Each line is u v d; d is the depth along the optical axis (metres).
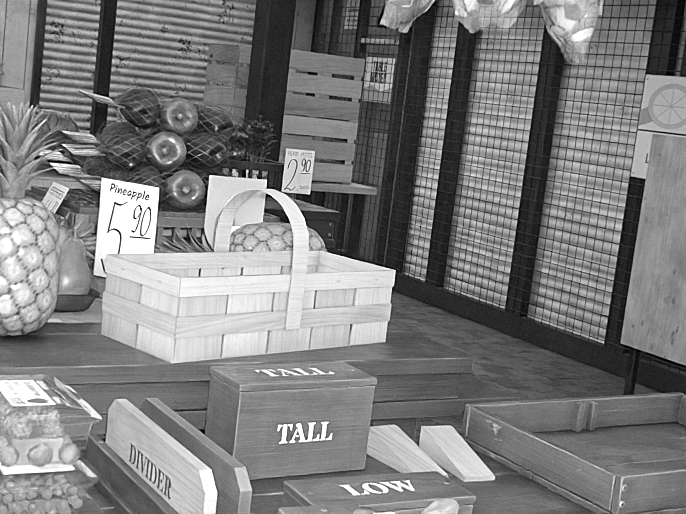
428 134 7.339
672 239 4.136
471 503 1.141
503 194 6.525
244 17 8.167
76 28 7.588
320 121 4.324
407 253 7.520
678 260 4.109
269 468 1.265
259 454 1.255
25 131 1.326
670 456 1.507
